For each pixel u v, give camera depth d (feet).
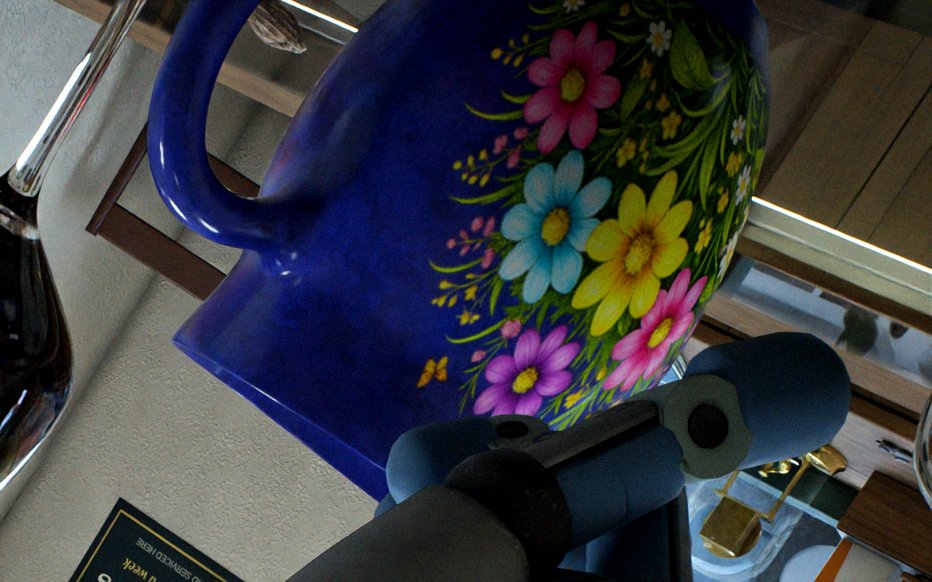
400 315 1.044
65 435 10.607
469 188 1.020
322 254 1.067
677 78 1.034
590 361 1.059
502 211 1.018
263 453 9.824
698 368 0.735
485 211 1.019
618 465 0.695
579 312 1.038
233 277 1.141
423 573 0.652
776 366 0.714
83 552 10.311
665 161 1.033
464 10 1.055
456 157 1.024
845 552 7.934
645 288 1.051
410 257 1.034
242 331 1.087
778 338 0.729
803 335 0.732
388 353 1.046
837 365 0.722
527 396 1.061
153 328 10.460
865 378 1.797
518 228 1.018
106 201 9.492
